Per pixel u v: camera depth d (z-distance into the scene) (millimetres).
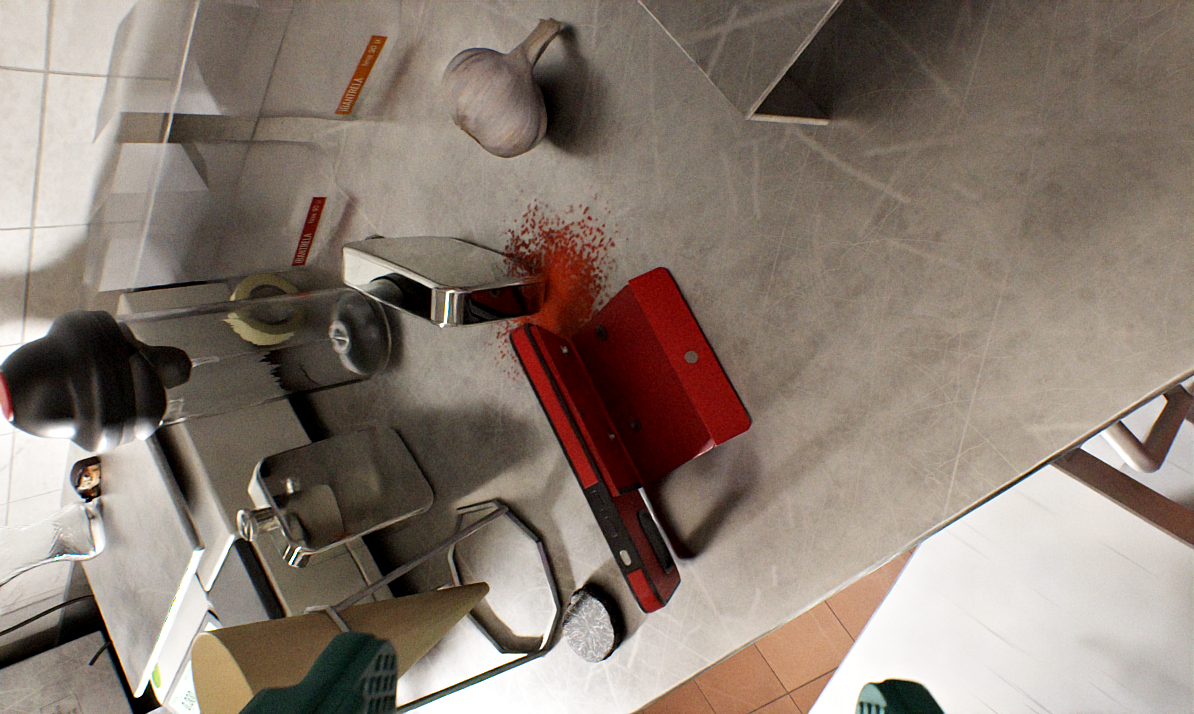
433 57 483
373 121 536
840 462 345
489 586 540
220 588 610
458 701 592
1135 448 355
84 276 689
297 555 491
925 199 302
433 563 583
